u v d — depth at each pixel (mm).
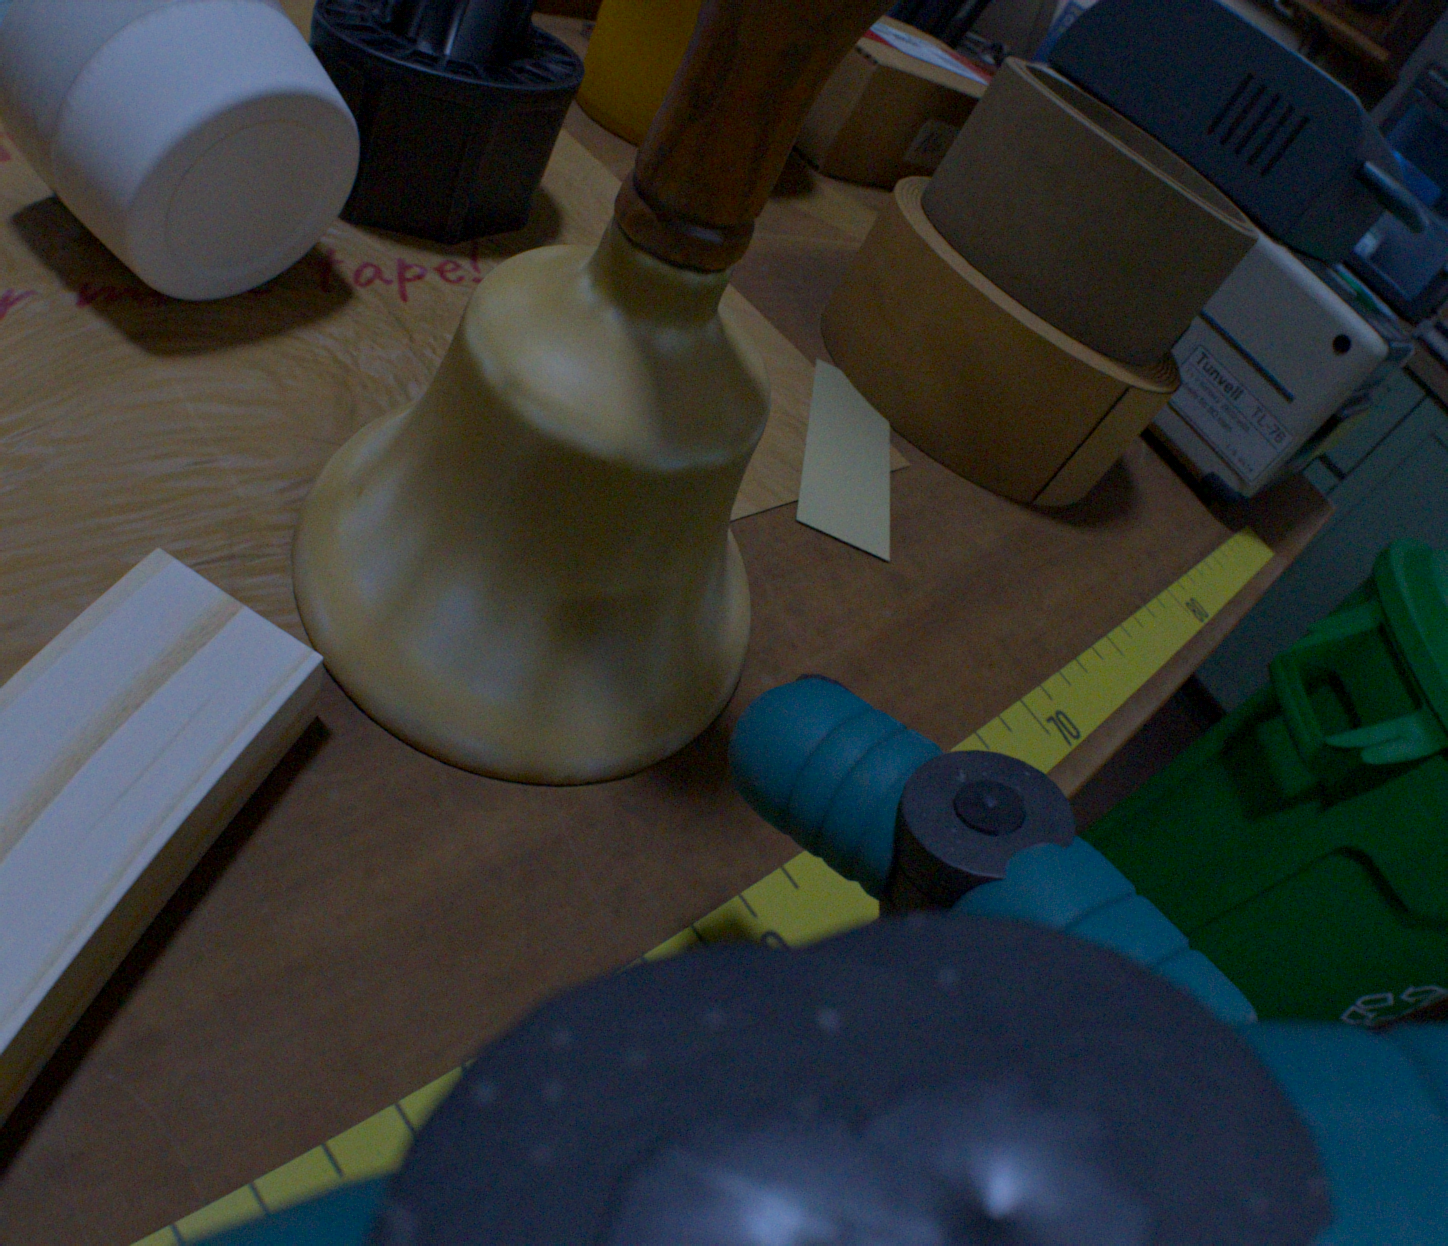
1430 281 1341
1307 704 889
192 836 96
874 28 385
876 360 242
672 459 108
